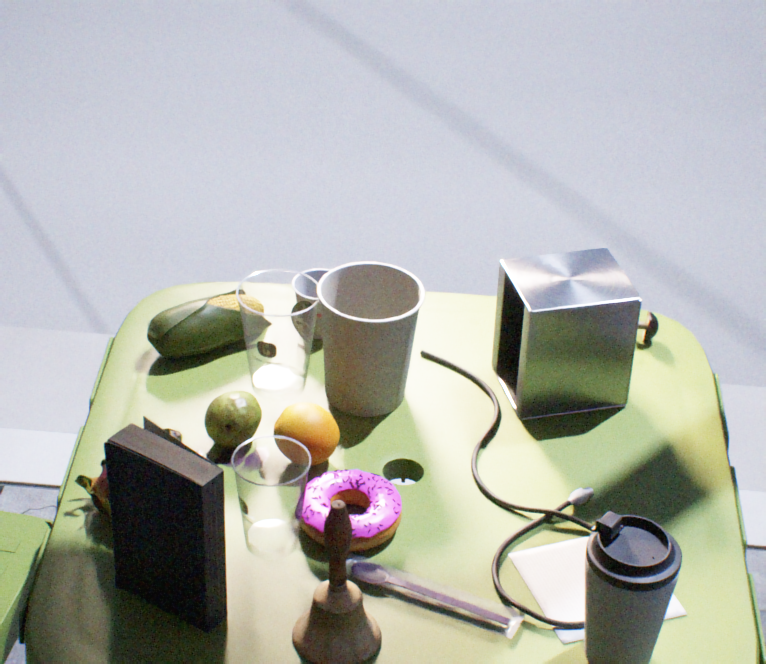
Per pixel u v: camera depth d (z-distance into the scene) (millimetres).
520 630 1635
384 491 1743
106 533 1729
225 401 1820
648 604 1520
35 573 1700
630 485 1816
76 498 1772
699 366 1996
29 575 2072
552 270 1885
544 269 1886
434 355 1987
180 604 1622
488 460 1843
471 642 1620
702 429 1898
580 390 1896
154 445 1562
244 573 1688
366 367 1852
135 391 1926
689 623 1649
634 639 1550
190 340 1947
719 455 1862
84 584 1669
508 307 1938
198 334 1949
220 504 1554
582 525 1752
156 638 1612
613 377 1898
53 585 1666
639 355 2010
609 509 1783
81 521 1744
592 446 1868
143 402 1908
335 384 1887
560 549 1728
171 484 1543
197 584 1592
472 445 1863
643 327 2025
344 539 1540
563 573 1700
